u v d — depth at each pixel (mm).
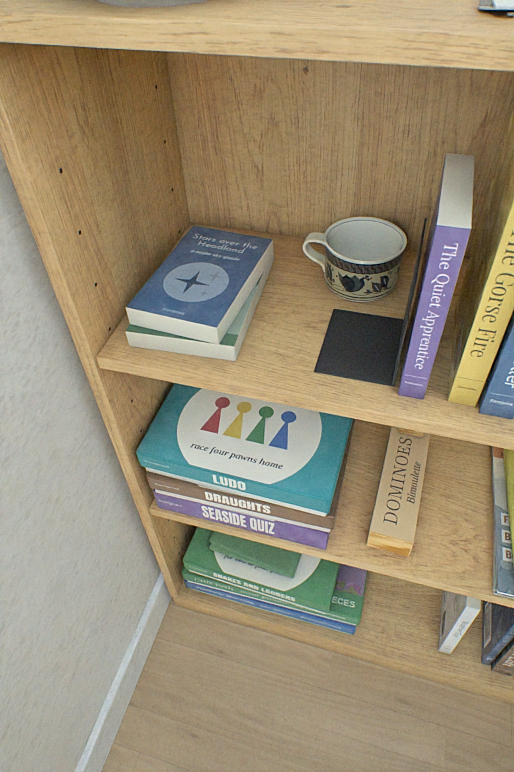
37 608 696
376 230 693
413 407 556
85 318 590
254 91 655
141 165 645
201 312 596
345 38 324
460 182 467
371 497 867
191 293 619
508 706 1023
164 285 631
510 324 475
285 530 800
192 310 598
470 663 1004
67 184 517
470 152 634
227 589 1038
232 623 1143
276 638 1120
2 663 644
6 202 511
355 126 650
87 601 829
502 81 575
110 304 635
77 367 681
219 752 989
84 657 855
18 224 532
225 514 817
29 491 632
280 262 737
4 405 562
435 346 508
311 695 1047
